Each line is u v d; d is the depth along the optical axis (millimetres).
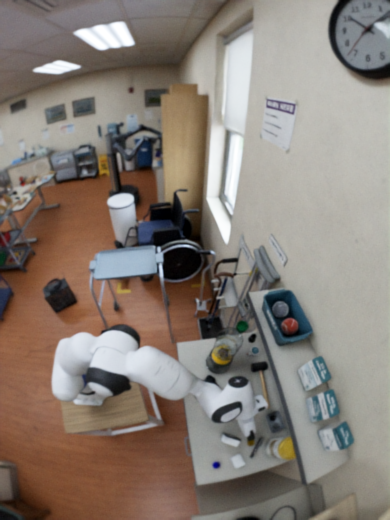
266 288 1008
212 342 1112
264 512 370
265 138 877
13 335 1765
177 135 2004
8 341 1696
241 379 609
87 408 779
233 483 771
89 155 4940
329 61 345
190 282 2488
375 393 334
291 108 621
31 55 1140
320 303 632
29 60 1264
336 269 550
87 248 2893
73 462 973
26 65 1387
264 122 850
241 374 972
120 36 1447
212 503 518
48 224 3377
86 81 3516
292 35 424
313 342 661
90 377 410
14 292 2207
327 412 395
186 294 2358
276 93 685
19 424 1081
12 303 2078
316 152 562
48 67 1906
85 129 4412
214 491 685
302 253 732
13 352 1618
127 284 2435
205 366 1008
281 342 640
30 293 2227
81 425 707
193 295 2350
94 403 798
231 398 563
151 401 1497
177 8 875
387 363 322
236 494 585
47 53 1303
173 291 2384
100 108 4118
